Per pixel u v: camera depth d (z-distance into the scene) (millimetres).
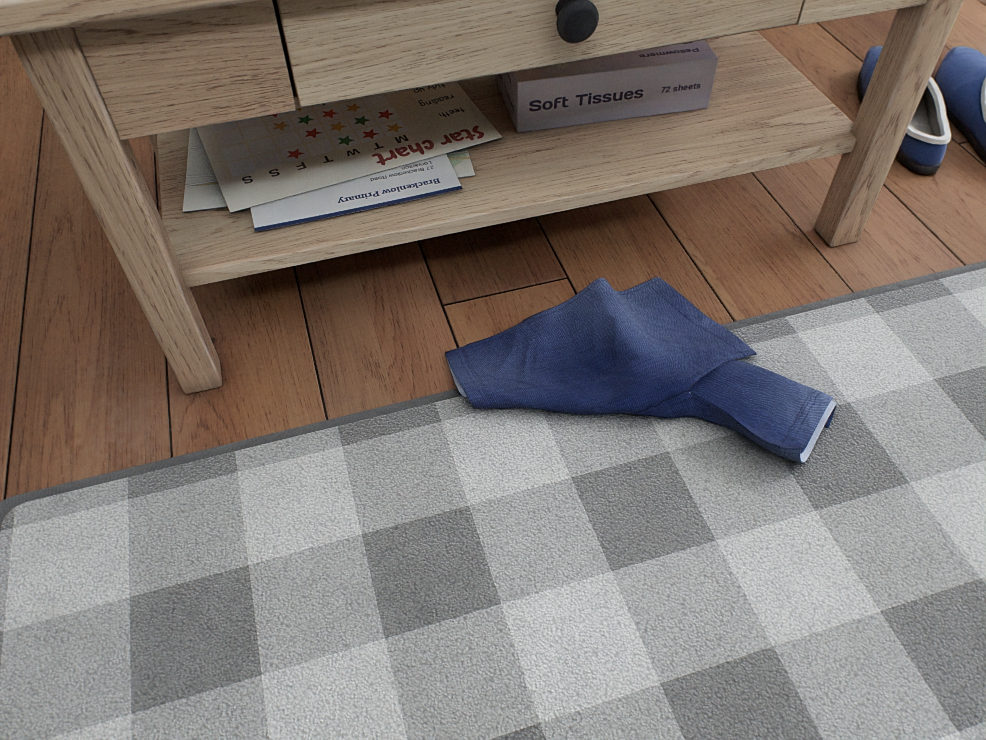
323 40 600
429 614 670
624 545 709
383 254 969
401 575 692
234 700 626
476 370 840
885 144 862
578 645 652
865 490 744
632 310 885
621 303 858
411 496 743
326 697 627
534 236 987
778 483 750
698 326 880
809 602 674
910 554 702
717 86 948
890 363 843
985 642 651
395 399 825
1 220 1013
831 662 642
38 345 876
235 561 702
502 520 726
